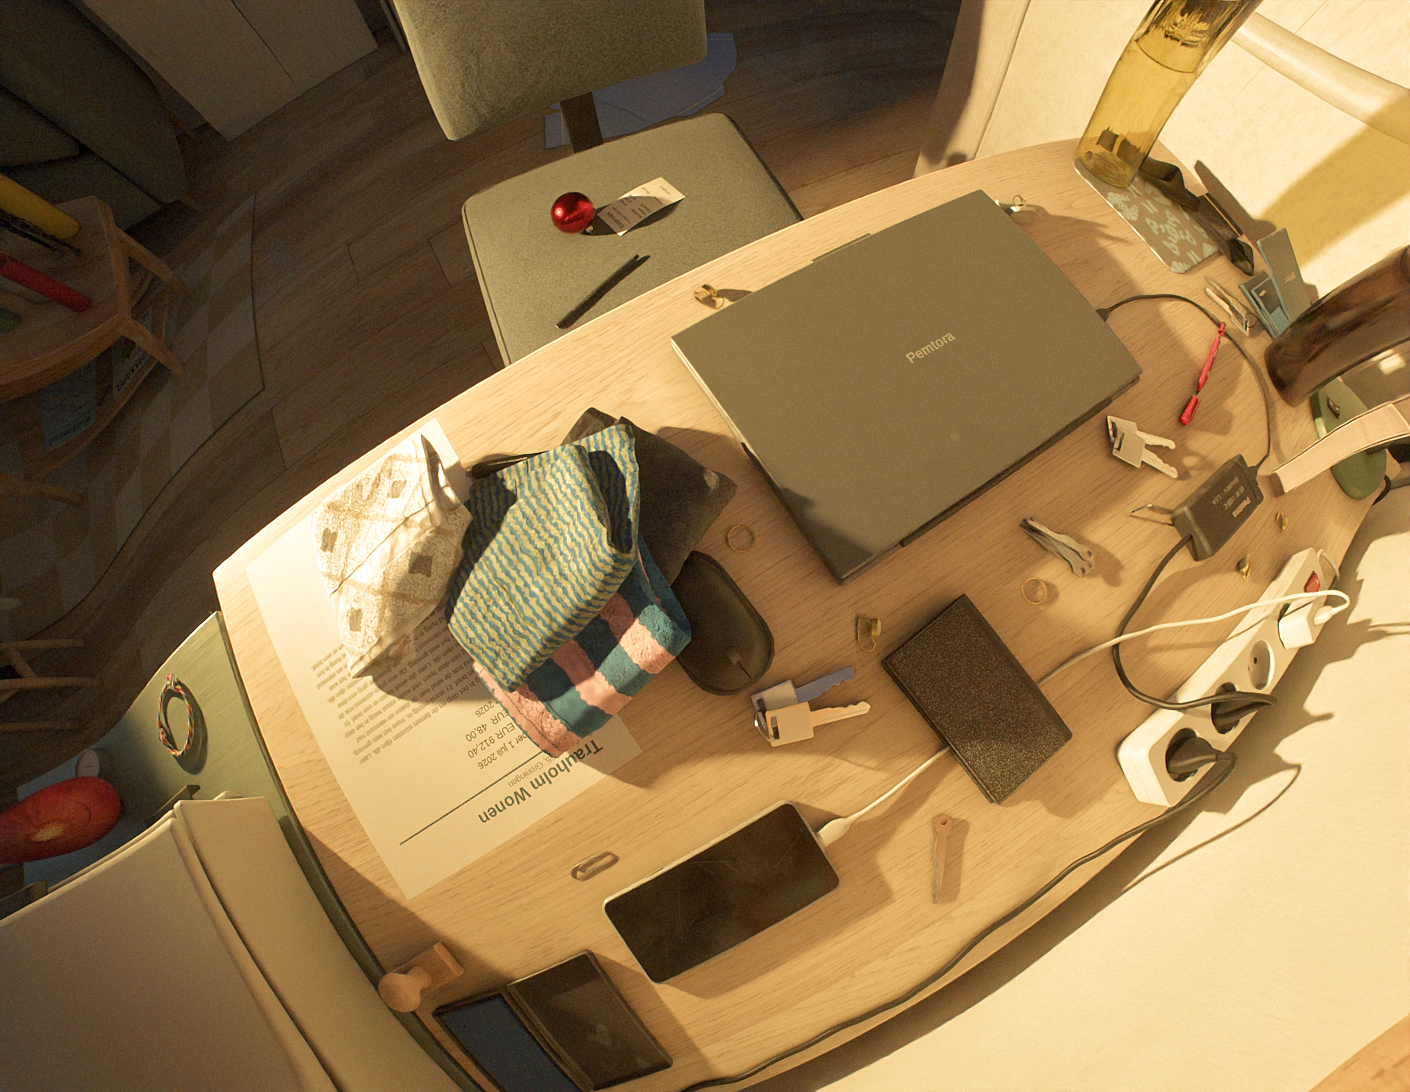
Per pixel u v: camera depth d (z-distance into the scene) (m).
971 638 0.417
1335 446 0.335
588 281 0.783
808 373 0.451
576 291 0.780
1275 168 0.498
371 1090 0.253
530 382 0.475
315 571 0.445
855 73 1.503
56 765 1.087
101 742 0.407
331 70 1.656
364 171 1.458
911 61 1.530
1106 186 0.524
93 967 0.233
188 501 1.247
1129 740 0.404
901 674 0.415
